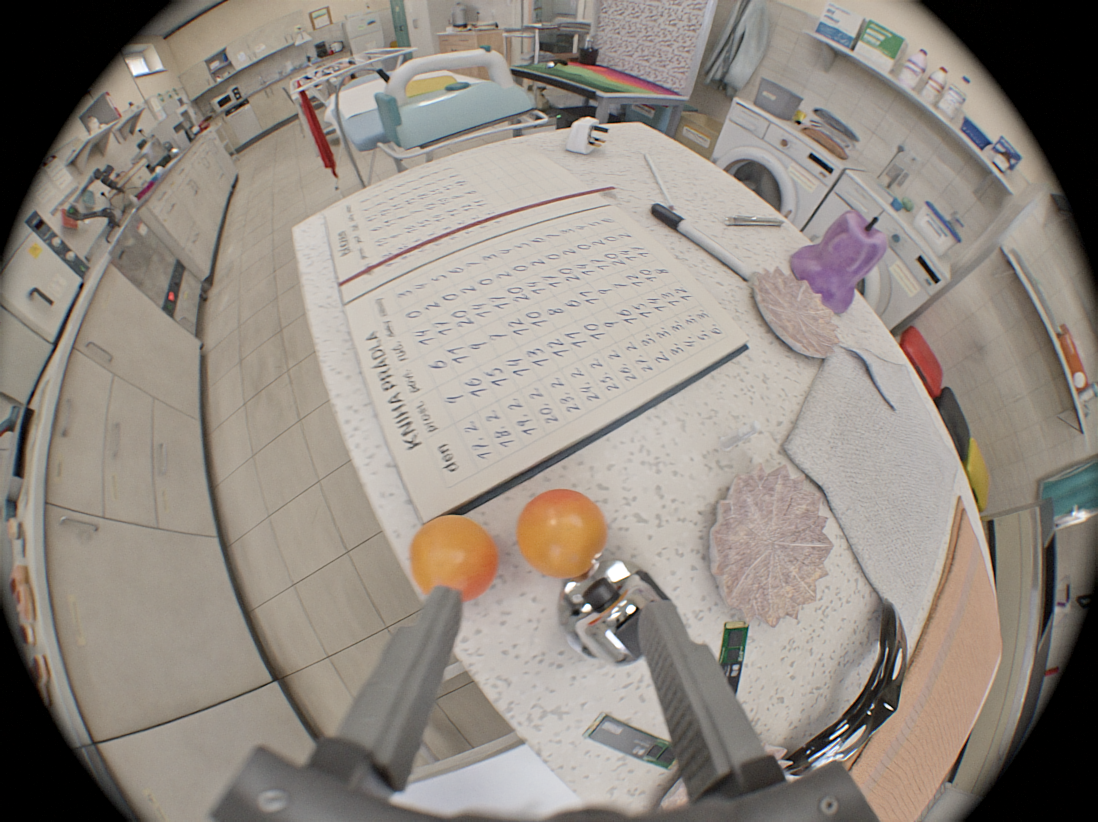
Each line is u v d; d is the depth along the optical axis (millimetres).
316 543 980
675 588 190
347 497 1044
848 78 498
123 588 331
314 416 1140
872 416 237
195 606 576
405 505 202
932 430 237
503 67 315
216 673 498
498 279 253
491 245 268
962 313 570
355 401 225
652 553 197
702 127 1200
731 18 598
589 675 170
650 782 139
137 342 651
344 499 1041
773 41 625
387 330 234
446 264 258
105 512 361
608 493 210
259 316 1318
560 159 353
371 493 203
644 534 201
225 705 439
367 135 373
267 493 1024
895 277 735
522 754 240
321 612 897
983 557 169
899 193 710
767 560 188
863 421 234
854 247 212
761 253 307
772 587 179
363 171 1815
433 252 268
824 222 899
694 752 50
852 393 244
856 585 185
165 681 307
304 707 751
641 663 173
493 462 203
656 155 379
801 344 243
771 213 349
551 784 226
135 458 553
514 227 282
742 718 52
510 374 223
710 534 186
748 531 194
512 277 254
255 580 903
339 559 969
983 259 371
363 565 970
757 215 340
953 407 660
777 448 225
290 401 1158
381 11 1980
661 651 87
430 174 323
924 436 235
